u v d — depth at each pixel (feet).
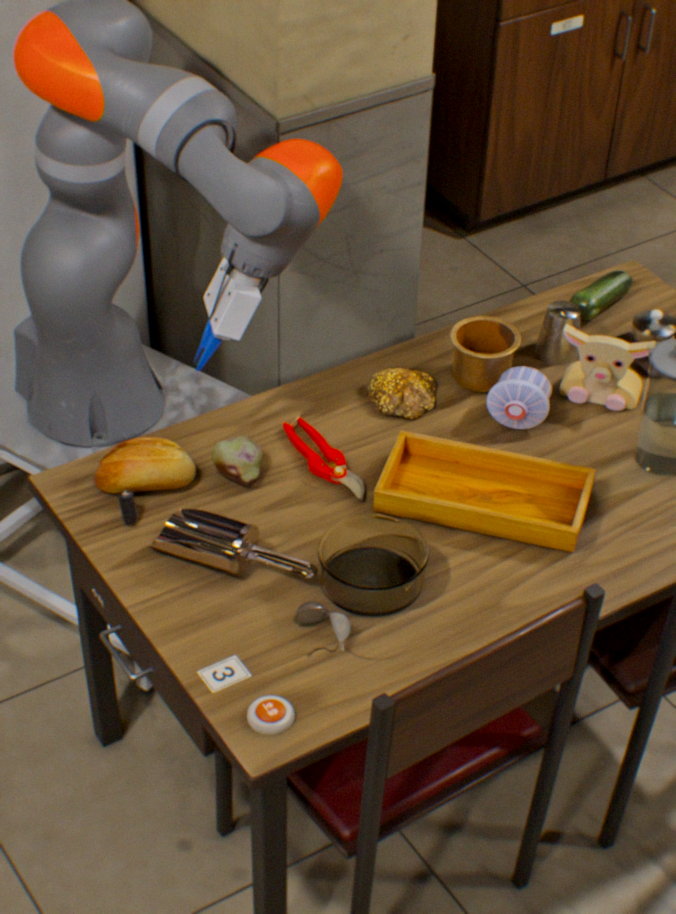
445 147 13.750
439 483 8.373
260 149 9.053
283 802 7.514
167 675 7.520
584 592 7.290
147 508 8.237
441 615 7.739
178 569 7.925
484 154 13.300
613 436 8.729
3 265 10.332
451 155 13.719
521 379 8.612
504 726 8.275
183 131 7.445
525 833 8.850
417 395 8.809
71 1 7.764
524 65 12.845
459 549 8.069
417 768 8.068
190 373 9.873
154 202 10.710
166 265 10.974
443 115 13.581
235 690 7.371
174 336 11.380
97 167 8.166
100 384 9.160
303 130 8.888
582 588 7.890
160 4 9.445
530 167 13.667
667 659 8.065
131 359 9.207
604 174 14.257
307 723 7.239
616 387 8.815
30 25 7.635
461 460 8.462
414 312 10.392
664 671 8.146
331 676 7.444
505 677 7.272
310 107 8.822
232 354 10.595
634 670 8.572
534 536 8.047
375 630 7.659
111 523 8.152
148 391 9.426
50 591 10.309
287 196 7.255
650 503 8.346
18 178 9.963
